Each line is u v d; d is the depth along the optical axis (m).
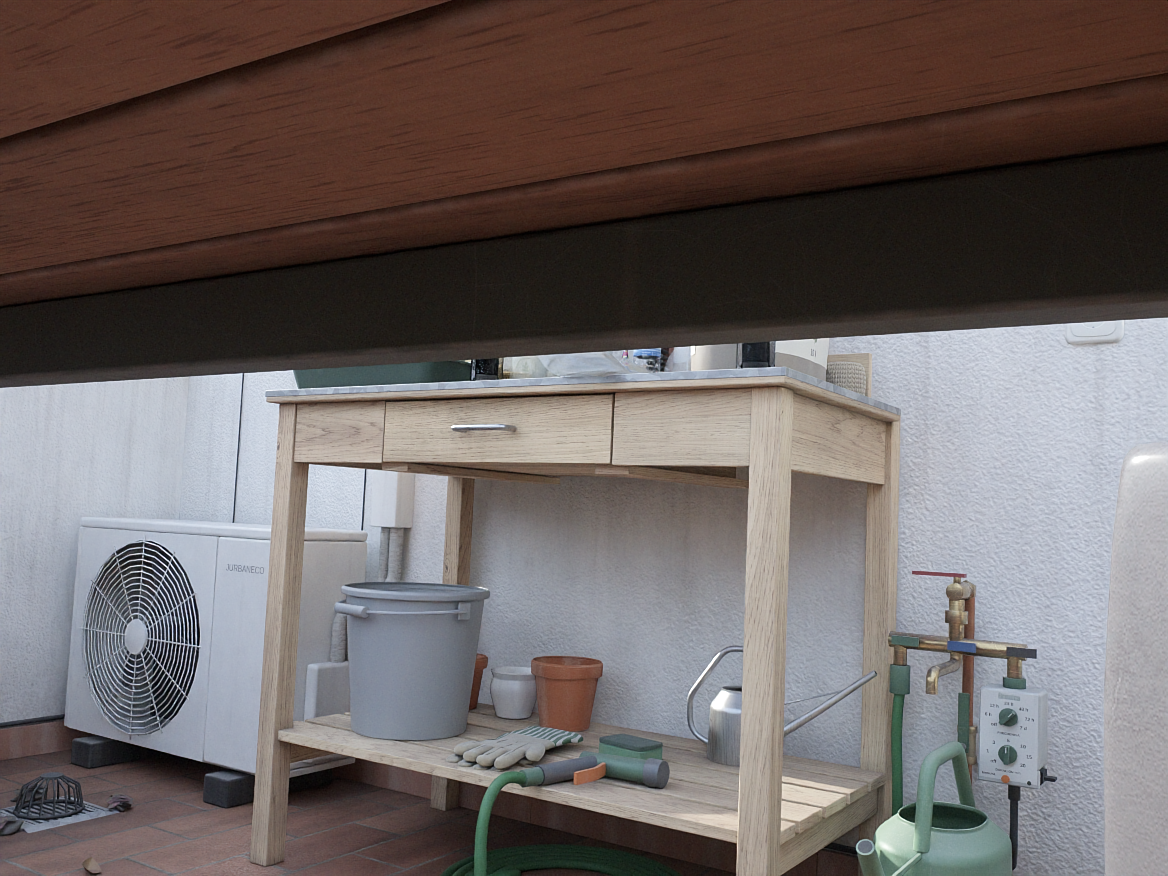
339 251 0.308
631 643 2.127
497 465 1.803
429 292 0.294
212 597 2.336
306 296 0.321
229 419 2.876
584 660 2.100
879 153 0.209
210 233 0.294
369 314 0.306
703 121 0.197
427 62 0.176
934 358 1.842
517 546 2.304
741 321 0.240
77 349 0.387
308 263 0.325
